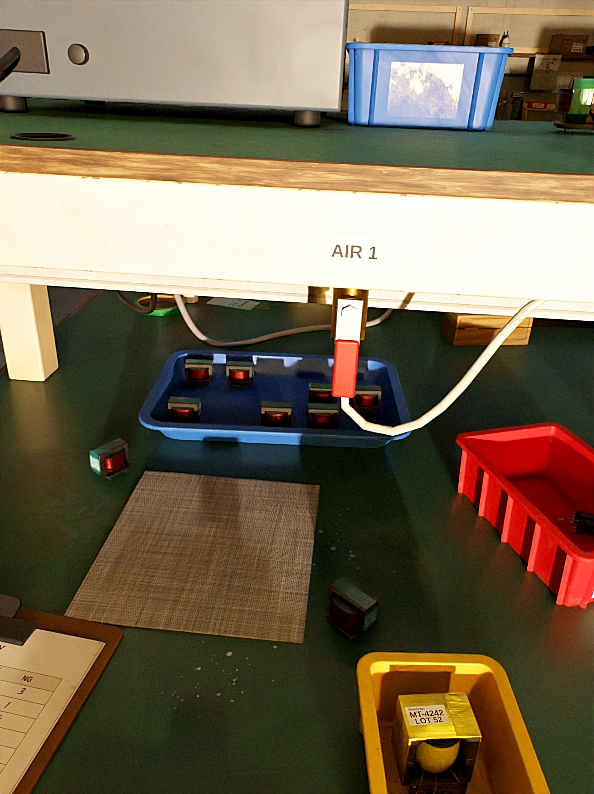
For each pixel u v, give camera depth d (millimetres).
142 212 328
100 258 341
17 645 471
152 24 472
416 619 513
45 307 858
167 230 331
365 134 475
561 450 677
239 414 806
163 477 674
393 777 396
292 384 890
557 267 321
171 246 335
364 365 907
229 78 484
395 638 495
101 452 658
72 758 401
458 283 329
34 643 473
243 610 512
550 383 930
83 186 325
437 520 630
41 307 847
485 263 323
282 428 722
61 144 336
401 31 4964
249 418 797
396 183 307
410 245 323
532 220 312
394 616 515
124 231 334
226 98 490
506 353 1028
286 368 908
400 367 962
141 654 473
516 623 514
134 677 455
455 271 327
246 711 434
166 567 553
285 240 328
